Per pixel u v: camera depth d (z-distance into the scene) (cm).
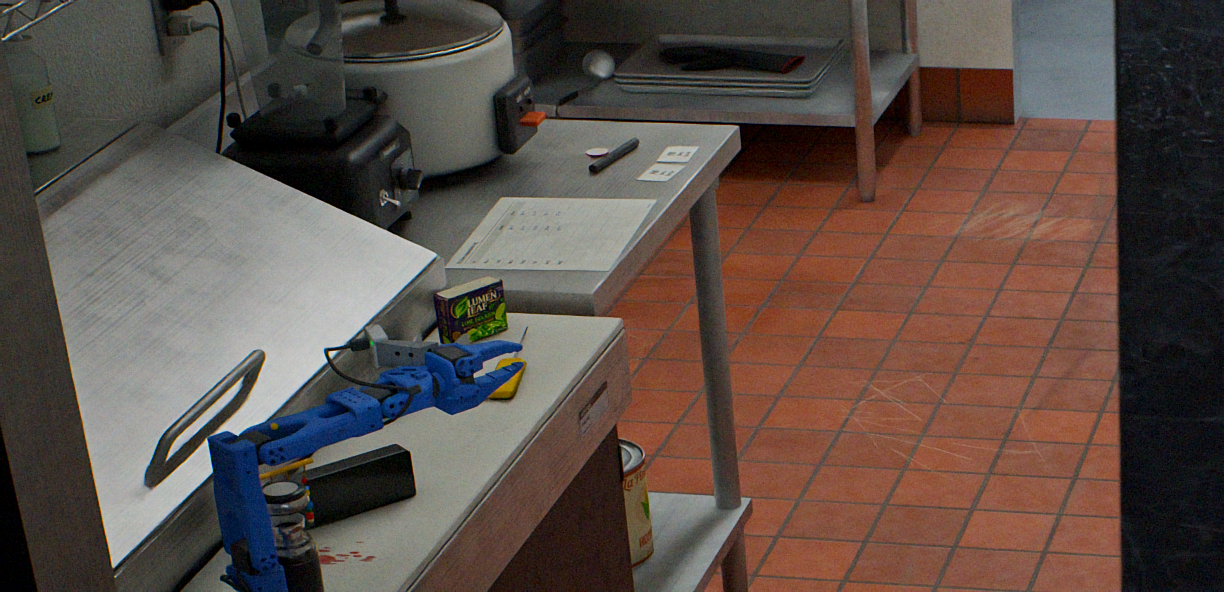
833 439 540.5
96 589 249.9
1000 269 617.5
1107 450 533.0
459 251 387.9
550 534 356.0
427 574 310.5
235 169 366.1
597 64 677.4
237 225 355.1
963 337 583.8
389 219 388.9
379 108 403.0
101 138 362.6
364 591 303.0
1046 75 740.4
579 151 424.6
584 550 369.1
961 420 546.9
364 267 359.1
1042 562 492.6
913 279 613.5
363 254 361.6
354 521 318.3
